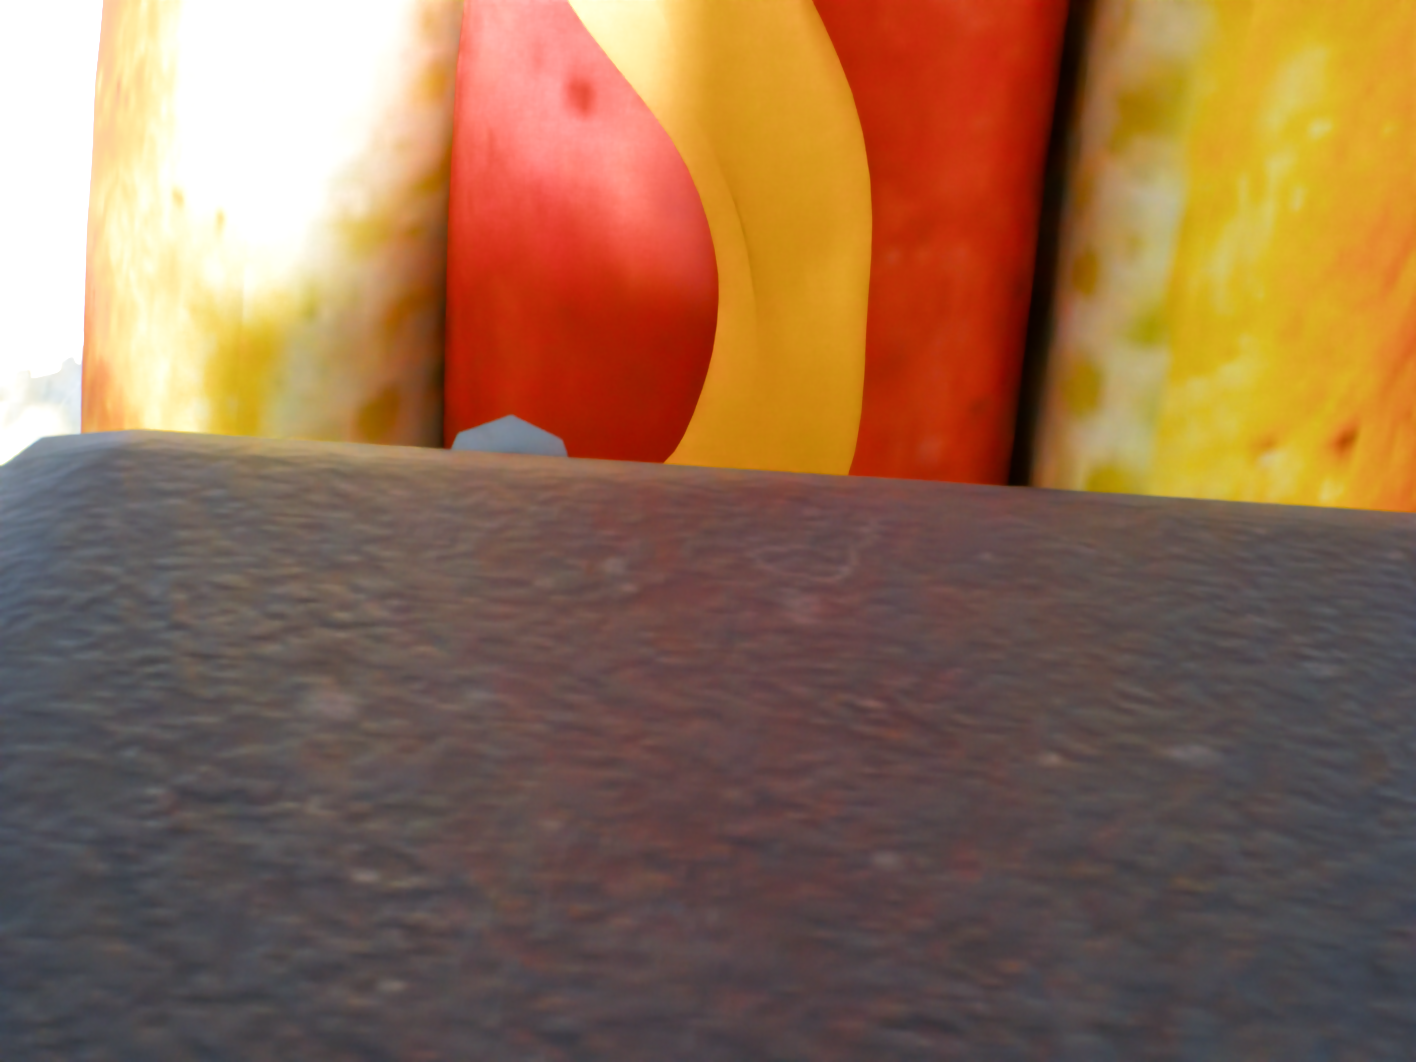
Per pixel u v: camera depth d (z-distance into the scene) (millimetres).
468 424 88
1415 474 90
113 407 97
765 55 74
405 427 92
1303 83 79
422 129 88
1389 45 80
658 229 80
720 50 74
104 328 98
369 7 84
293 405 88
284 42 84
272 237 86
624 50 75
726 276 76
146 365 94
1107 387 83
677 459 80
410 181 88
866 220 76
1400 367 86
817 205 75
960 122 80
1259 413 83
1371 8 79
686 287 81
